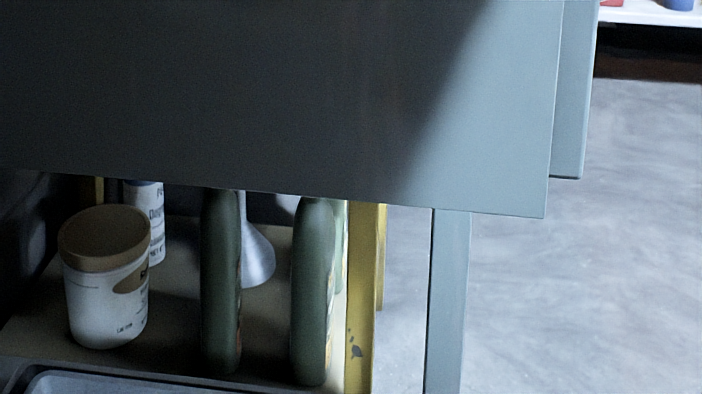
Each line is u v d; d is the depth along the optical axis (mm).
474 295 1440
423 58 356
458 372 848
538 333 1352
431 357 848
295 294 1026
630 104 2231
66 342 1124
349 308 938
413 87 360
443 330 839
